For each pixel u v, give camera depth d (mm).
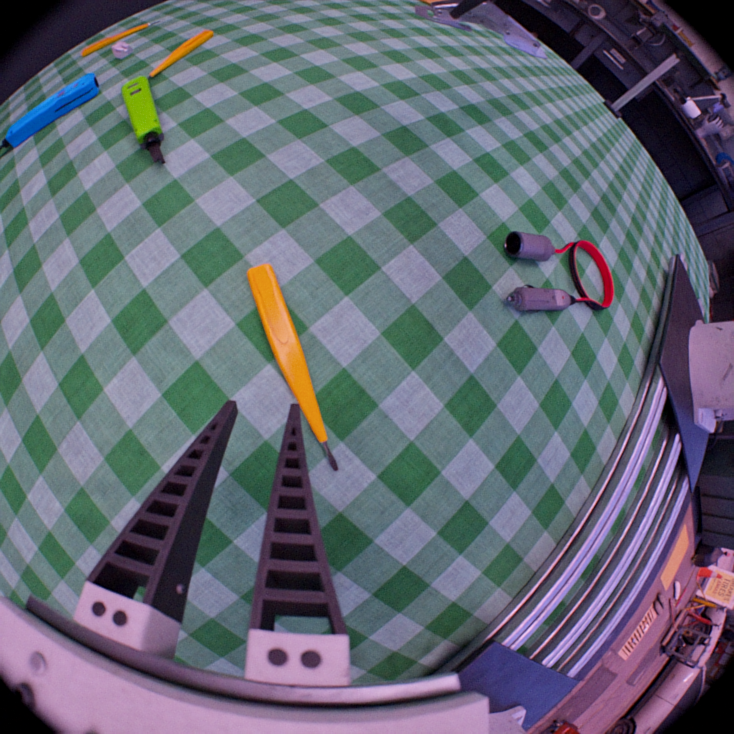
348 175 209
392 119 227
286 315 179
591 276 263
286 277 191
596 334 254
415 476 196
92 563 135
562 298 223
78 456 145
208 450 95
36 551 119
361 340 198
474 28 320
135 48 173
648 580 1295
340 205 205
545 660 177
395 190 217
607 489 223
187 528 71
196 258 179
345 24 242
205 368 174
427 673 180
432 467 200
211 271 180
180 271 175
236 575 162
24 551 114
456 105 252
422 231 217
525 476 217
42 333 144
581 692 1083
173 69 184
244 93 198
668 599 1448
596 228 281
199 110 187
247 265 186
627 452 227
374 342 199
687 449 251
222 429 107
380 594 182
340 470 186
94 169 161
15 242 137
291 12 228
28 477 129
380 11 266
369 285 203
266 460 177
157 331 169
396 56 247
